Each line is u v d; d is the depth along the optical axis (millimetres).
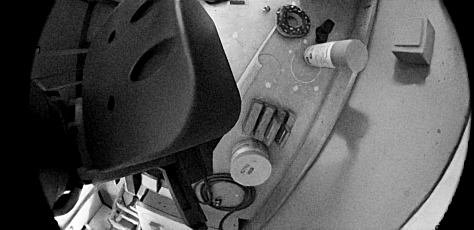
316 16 376
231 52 405
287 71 427
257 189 564
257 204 597
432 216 68
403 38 172
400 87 214
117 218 1126
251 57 412
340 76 403
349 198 257
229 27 383
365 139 281
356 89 357
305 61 414
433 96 132
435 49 125
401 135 190
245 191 550
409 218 108
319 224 298
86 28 971
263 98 449
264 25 384
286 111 452
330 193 320
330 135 414
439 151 103
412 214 106
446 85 105
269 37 390
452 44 82
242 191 565
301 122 479
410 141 167
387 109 240
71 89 1043
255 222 585
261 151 433
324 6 365
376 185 207
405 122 188
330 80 439
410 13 177
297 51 409
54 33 534
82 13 805
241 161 409
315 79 437
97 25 1013
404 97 201
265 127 424
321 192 353
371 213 186
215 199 559
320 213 316
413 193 124
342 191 286
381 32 282
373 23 314
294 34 362
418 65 170
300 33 359
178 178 95
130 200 1839
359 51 220
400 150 183
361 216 203
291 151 512
